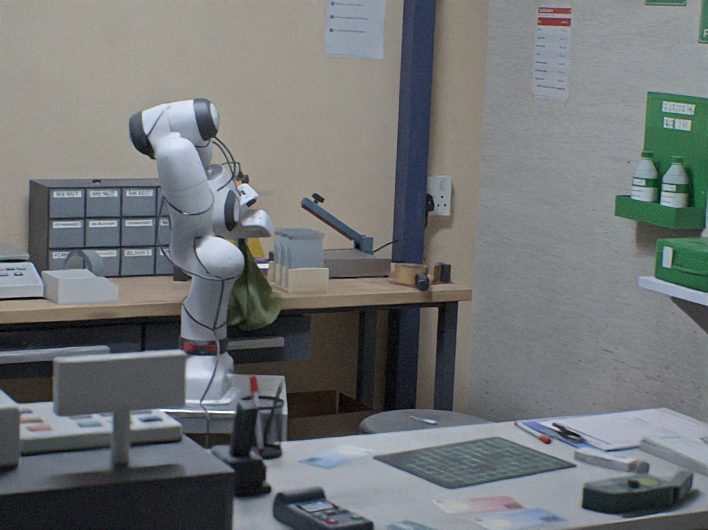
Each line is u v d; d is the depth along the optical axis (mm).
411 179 5302
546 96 5152
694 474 2878
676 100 4559
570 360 5082
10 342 4238
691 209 4455
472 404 5627
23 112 4785
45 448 2449
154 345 4423
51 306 4267
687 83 4524
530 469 2854
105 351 4325
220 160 5094
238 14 5043
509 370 5405
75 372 2356
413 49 5229
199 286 3859
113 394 2389
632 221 4771
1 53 4728
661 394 4675
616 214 4673
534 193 5234
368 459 2882
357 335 5418
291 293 4604
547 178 5164
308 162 5234
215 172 4205
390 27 5290
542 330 5219
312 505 2489
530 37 5225
